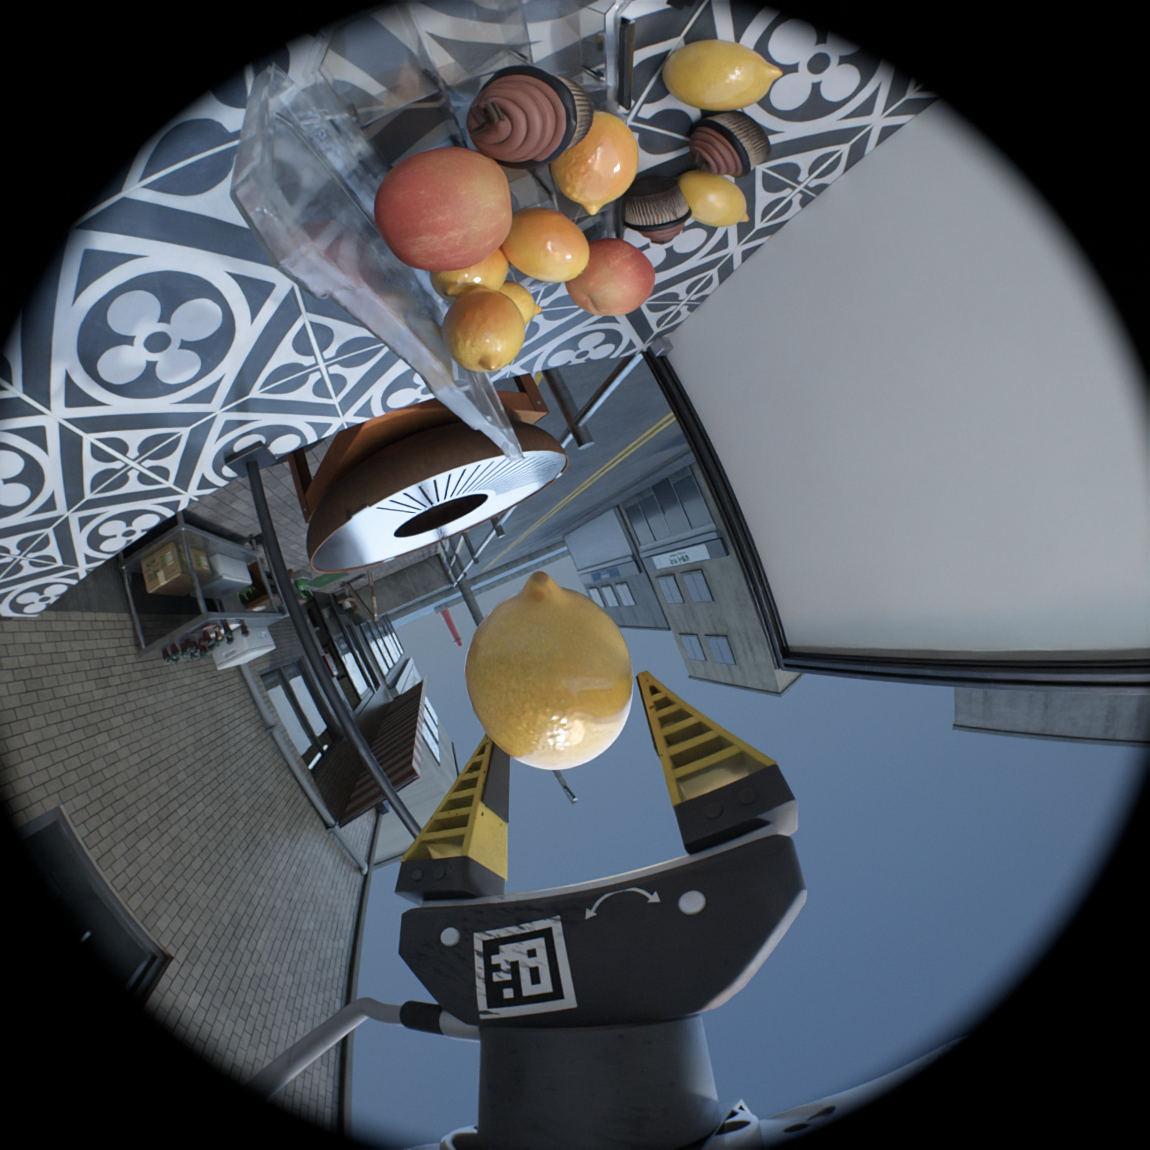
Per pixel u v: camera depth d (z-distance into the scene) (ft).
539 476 3.818
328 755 11.451
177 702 4.855
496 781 0.431
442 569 28.362
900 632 1.478
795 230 1.036
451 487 2.863
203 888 2.947
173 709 4.642
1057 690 0.665
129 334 0.420
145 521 1.120
